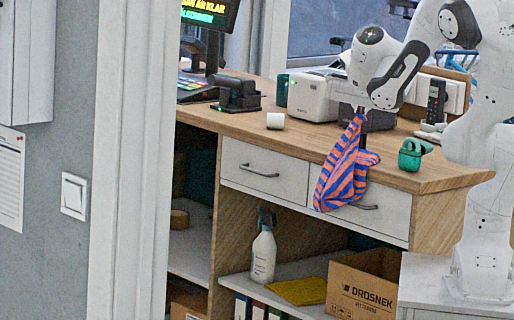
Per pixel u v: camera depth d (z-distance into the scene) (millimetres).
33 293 2856
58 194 2751
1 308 2955
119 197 2601
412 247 3566
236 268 4237
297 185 3861
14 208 2873
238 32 7307
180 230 4758
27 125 2808
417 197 3536
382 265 4077
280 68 7545
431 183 3540
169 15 2585
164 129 2636
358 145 3677
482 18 3055
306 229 4418
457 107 4130
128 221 2623
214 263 4168
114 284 2642
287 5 7481
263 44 7264
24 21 2643
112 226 2608
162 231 2687
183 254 4493
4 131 2871
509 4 3090
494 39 3061
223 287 4216
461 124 3201
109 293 2638
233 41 7344
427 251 3608
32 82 2684
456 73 4155
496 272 3181
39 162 2790
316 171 3799
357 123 3671
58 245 2770
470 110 3187
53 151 2749
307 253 4446
